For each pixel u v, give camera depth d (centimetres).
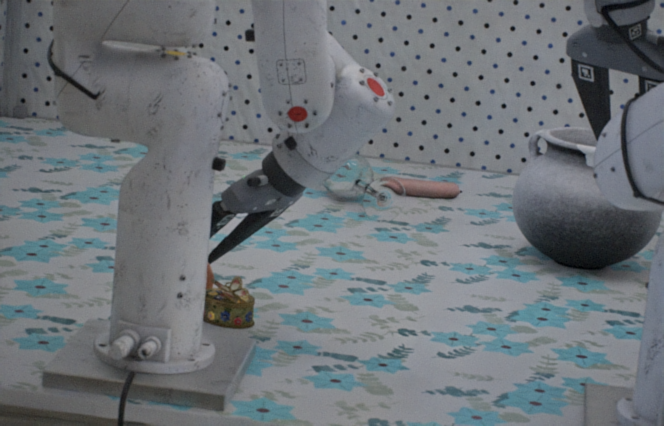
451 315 233.4
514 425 197.7
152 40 190.2
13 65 317.2
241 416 192.8
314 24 200.1
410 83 311.6
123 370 197.2
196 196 195.6
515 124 310.9
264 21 200.3
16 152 295.5
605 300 246.2
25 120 318.5
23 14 317.2
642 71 209.1
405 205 285.8
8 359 202.8
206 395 193.4
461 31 308.7
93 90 193.2
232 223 266.2
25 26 317.6
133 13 187.9
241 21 312.8
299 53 200.4
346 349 216.8
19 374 198.7
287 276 243.2
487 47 308.7
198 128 192.6
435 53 310.0
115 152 301.9
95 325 210.7
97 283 232.5
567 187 252.8
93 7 188.5
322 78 202.5
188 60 194.0
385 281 245.2
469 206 289.0
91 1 188.3
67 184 278.9
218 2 312.6
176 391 193.7
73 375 194.8
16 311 219.0
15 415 197.0
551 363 218.9
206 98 192.4
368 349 217.5
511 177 311.1
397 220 276.5
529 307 239.9
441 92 311.2
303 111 204.3
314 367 209.7
